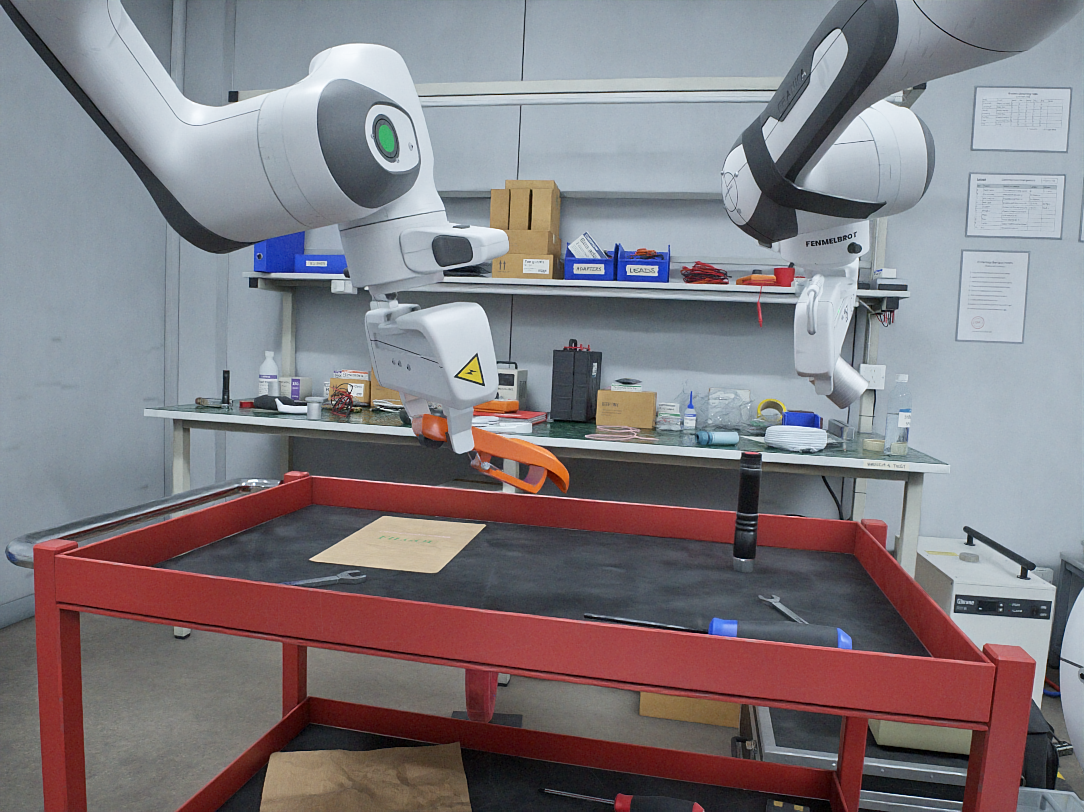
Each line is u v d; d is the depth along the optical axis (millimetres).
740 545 809
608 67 2880
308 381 3077
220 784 865
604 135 2902
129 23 454
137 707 2071
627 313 2935
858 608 708
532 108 2949
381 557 804
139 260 3118
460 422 616
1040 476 2680
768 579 791
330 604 570
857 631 646
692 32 2808
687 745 2028
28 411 2623
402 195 558
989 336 2679
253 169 491
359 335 3162
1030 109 2596
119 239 2998
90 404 2907
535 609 670
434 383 593
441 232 580
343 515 992
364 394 2855
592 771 986
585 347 2977
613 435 2238
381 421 2354
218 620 591
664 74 2840
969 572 2258
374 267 589
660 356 2922
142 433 3204
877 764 1419
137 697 2129
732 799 933
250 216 515
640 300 2921
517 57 2946
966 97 2637
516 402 2563
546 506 981
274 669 2372
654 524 955
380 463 3185
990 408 2698
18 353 2567
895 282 2446
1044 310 2638
